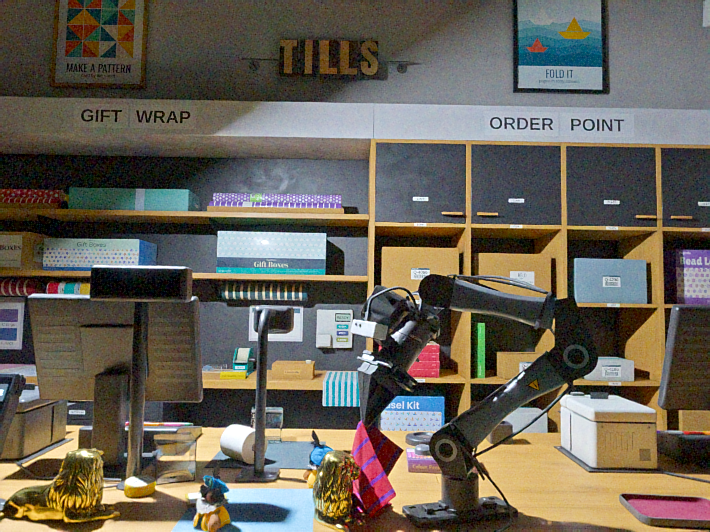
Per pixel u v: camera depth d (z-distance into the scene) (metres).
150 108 2.705
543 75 3.183
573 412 1.308
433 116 2.713
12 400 0.941
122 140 2.809
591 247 3.090
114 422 1.146
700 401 1.215
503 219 2.679
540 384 0.874
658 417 2.645
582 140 2.709
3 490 1.010
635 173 2.700
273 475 1.099
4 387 0.941
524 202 2.686
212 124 2.702
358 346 3.041
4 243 2.816
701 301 2.755
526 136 2.709
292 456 1.254
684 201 2.692
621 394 3.015
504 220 2.679
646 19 3.224
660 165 2.703
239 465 1.179
